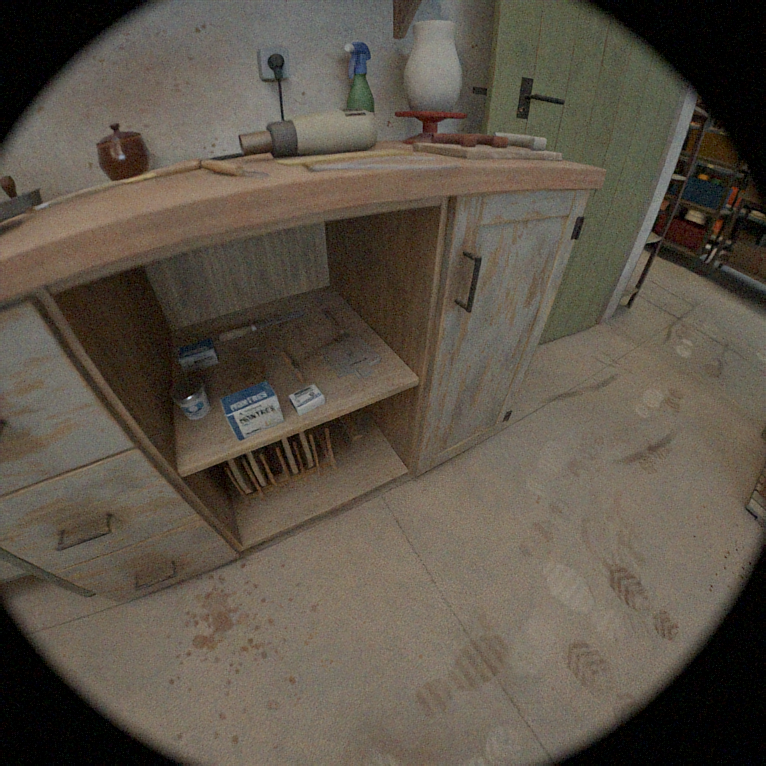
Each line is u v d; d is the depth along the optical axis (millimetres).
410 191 373
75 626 644
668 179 1170
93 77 465
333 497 882
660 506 878
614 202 1112
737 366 1394
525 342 783
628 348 1526
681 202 2345
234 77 598
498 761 469
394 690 598
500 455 1080
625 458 1032
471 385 777
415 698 583
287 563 829
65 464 372
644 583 713
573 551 813
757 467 925
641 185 1108
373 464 962
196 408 589
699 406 1193
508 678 597
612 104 818
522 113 753
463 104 876
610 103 814
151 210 260
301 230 882
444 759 484
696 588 670
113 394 377
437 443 885
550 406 1242
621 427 1140
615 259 1357
